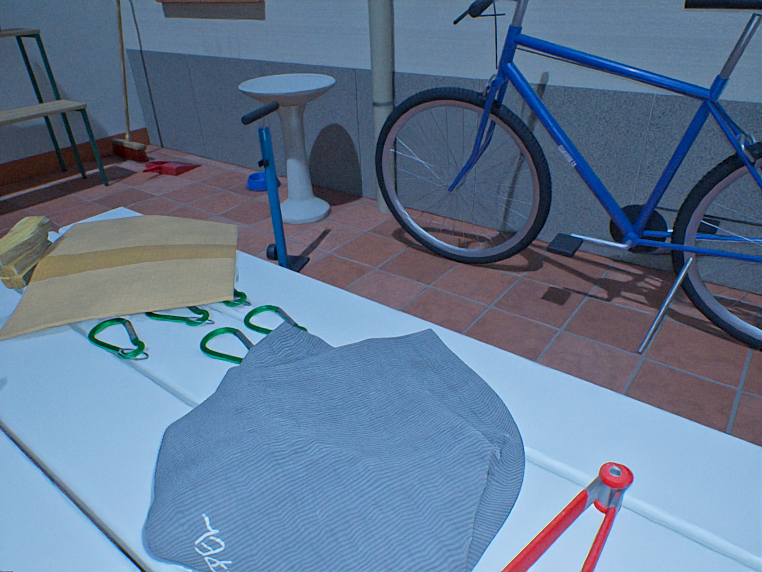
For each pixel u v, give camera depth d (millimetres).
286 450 315
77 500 361
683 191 1838
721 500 328
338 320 511
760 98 1608
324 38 2485
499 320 1768
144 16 3219
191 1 2859
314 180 2926
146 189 2986
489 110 1634
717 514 320
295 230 2439
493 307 1837
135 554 318
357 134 2603
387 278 2034
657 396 1435
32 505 344
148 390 435
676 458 356
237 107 3052
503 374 436
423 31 2172
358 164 2683
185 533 282
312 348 462
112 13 3355
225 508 288
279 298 550
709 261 1884
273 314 525
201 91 3186
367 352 437
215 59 2990
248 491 298
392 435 351
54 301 537
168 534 280
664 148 1817
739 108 1644
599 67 1425
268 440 322
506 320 1766
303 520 292
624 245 1590
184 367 459
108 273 576
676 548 303
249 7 2682
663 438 372
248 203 2747
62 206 2810
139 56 3412
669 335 1663
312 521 291
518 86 1579
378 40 2193
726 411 1379
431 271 2066
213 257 610
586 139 1959
